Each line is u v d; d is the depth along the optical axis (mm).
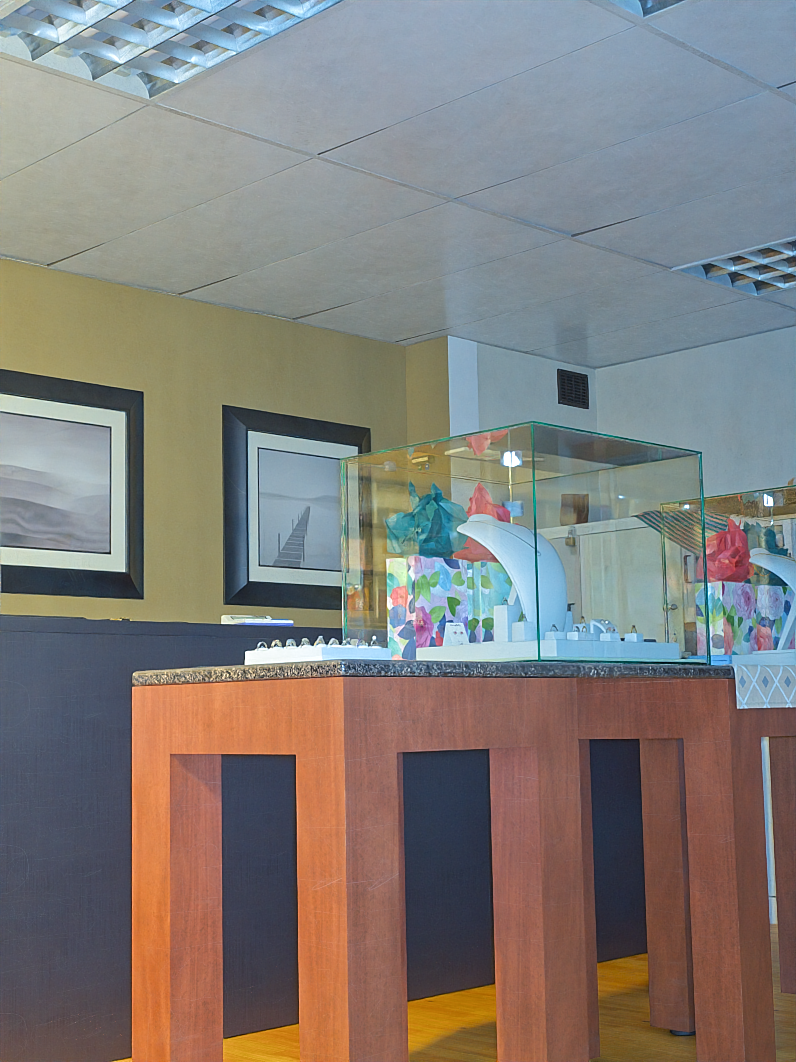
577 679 3047
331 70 4003
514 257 5677
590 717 3551
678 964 3901
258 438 6288
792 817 4396
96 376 5796
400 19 3718
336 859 2495
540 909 2806
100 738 3813
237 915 4056
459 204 5069
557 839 2851
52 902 3674
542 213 5190
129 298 5938
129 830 3846
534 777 2837
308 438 6461
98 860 3775
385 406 6867
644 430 7312
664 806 3965
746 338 6940
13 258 5587
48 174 4722
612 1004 4360
